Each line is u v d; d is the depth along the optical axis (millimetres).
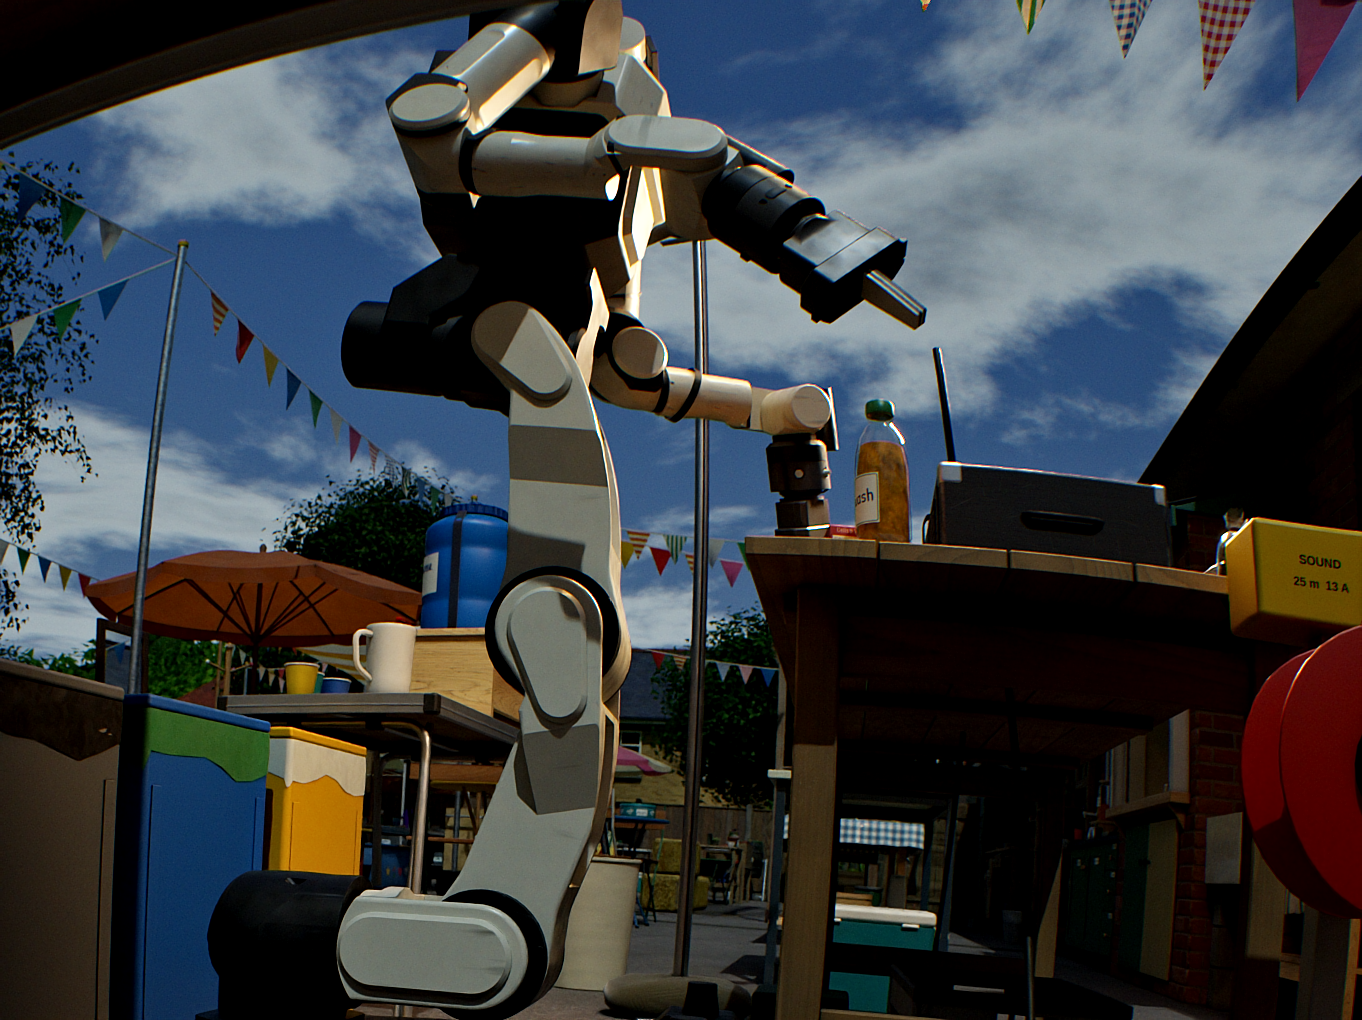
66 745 1414
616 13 917
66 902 1452
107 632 5414
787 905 1234
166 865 1664
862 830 5931
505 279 1136
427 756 2384
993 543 1141
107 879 1536
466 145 867
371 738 3182
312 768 2065
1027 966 1225
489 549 2798
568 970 3516
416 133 870
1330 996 818
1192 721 4149
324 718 2469
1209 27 2012
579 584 1123
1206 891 4130
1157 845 4685
